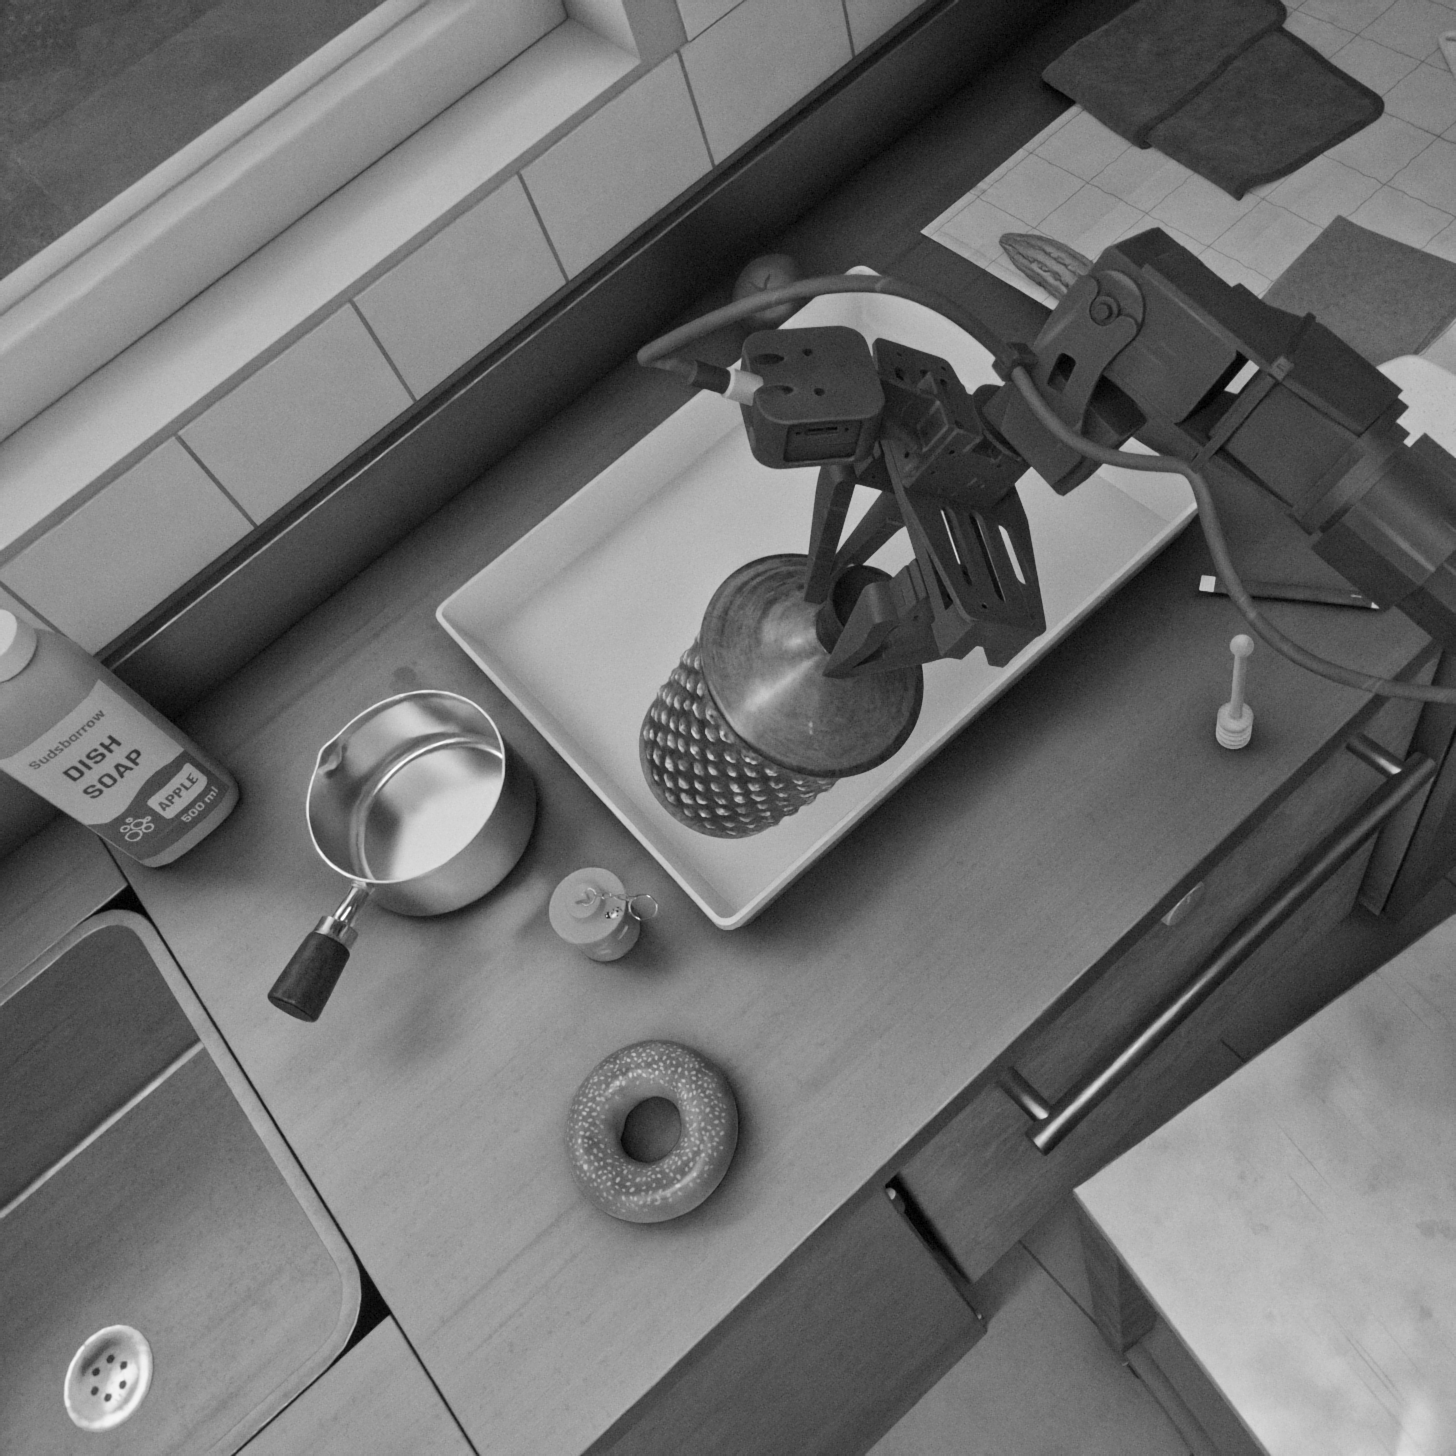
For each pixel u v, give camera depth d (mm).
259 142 986
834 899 883
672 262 1126
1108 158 1134
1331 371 492
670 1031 867
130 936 1026
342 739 960
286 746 1048
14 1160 1106
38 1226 1118
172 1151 1122
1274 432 487
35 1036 1038
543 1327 800
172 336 994
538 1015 893
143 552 995
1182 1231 830
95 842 1048
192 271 993
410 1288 829
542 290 1079
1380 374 510
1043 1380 1528
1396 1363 773
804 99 1135
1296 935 1458
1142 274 484
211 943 980
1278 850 1170
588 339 1119
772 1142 819
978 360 1030
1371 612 889
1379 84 1101
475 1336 807
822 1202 796
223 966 968
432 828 978
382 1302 857
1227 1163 842
